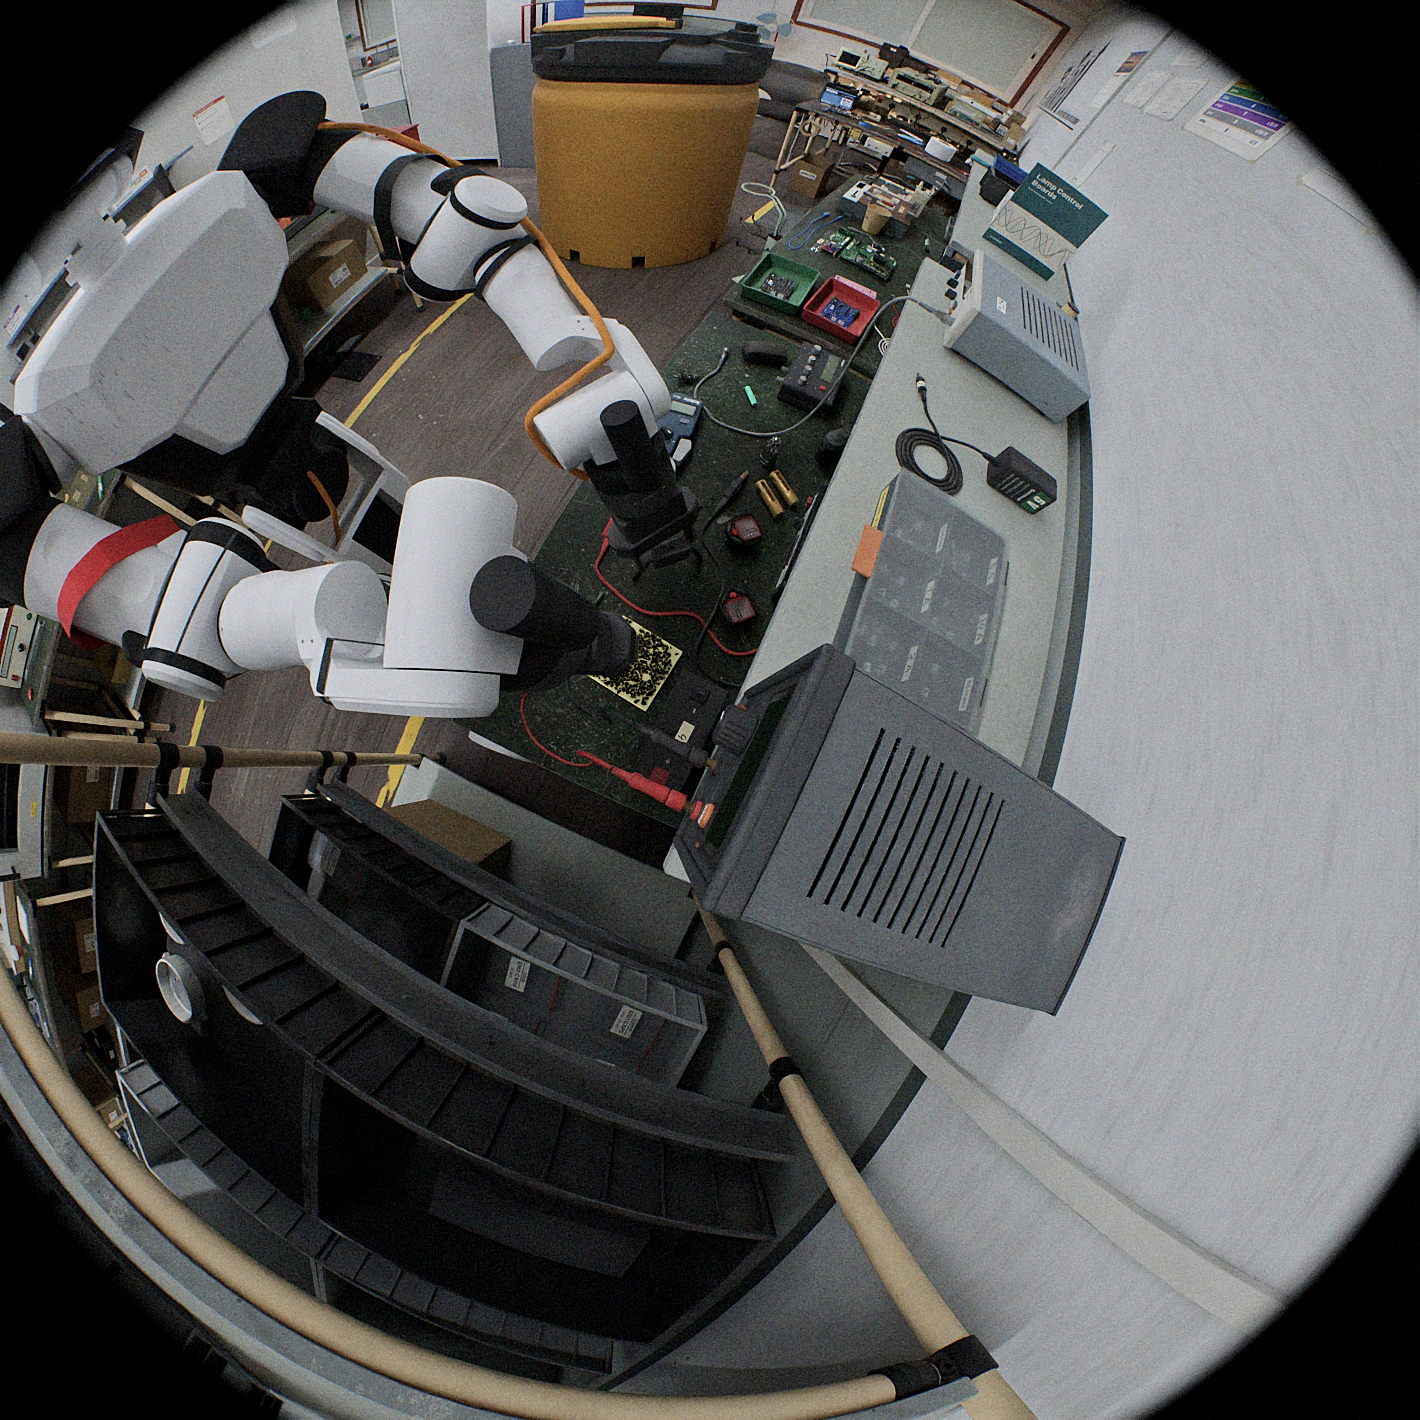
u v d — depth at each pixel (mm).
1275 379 136
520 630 201
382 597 260
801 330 786
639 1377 206
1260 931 127
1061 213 335
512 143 1346
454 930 598
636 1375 212
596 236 1360
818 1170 354
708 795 308
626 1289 274
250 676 1195
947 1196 214
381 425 1343
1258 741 173
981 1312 101
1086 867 218
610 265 1535
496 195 224
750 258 1678
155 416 140
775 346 727
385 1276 198
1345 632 106
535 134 853
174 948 290
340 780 770
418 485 194
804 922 190
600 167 986
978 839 206
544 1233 287
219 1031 285
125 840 226
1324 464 107
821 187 1805
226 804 1134
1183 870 204
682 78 592
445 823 996
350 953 360
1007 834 210
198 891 276
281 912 337
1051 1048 233
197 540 198
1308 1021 66
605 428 349
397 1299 170
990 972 203
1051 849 214
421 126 1042
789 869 191
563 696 653
